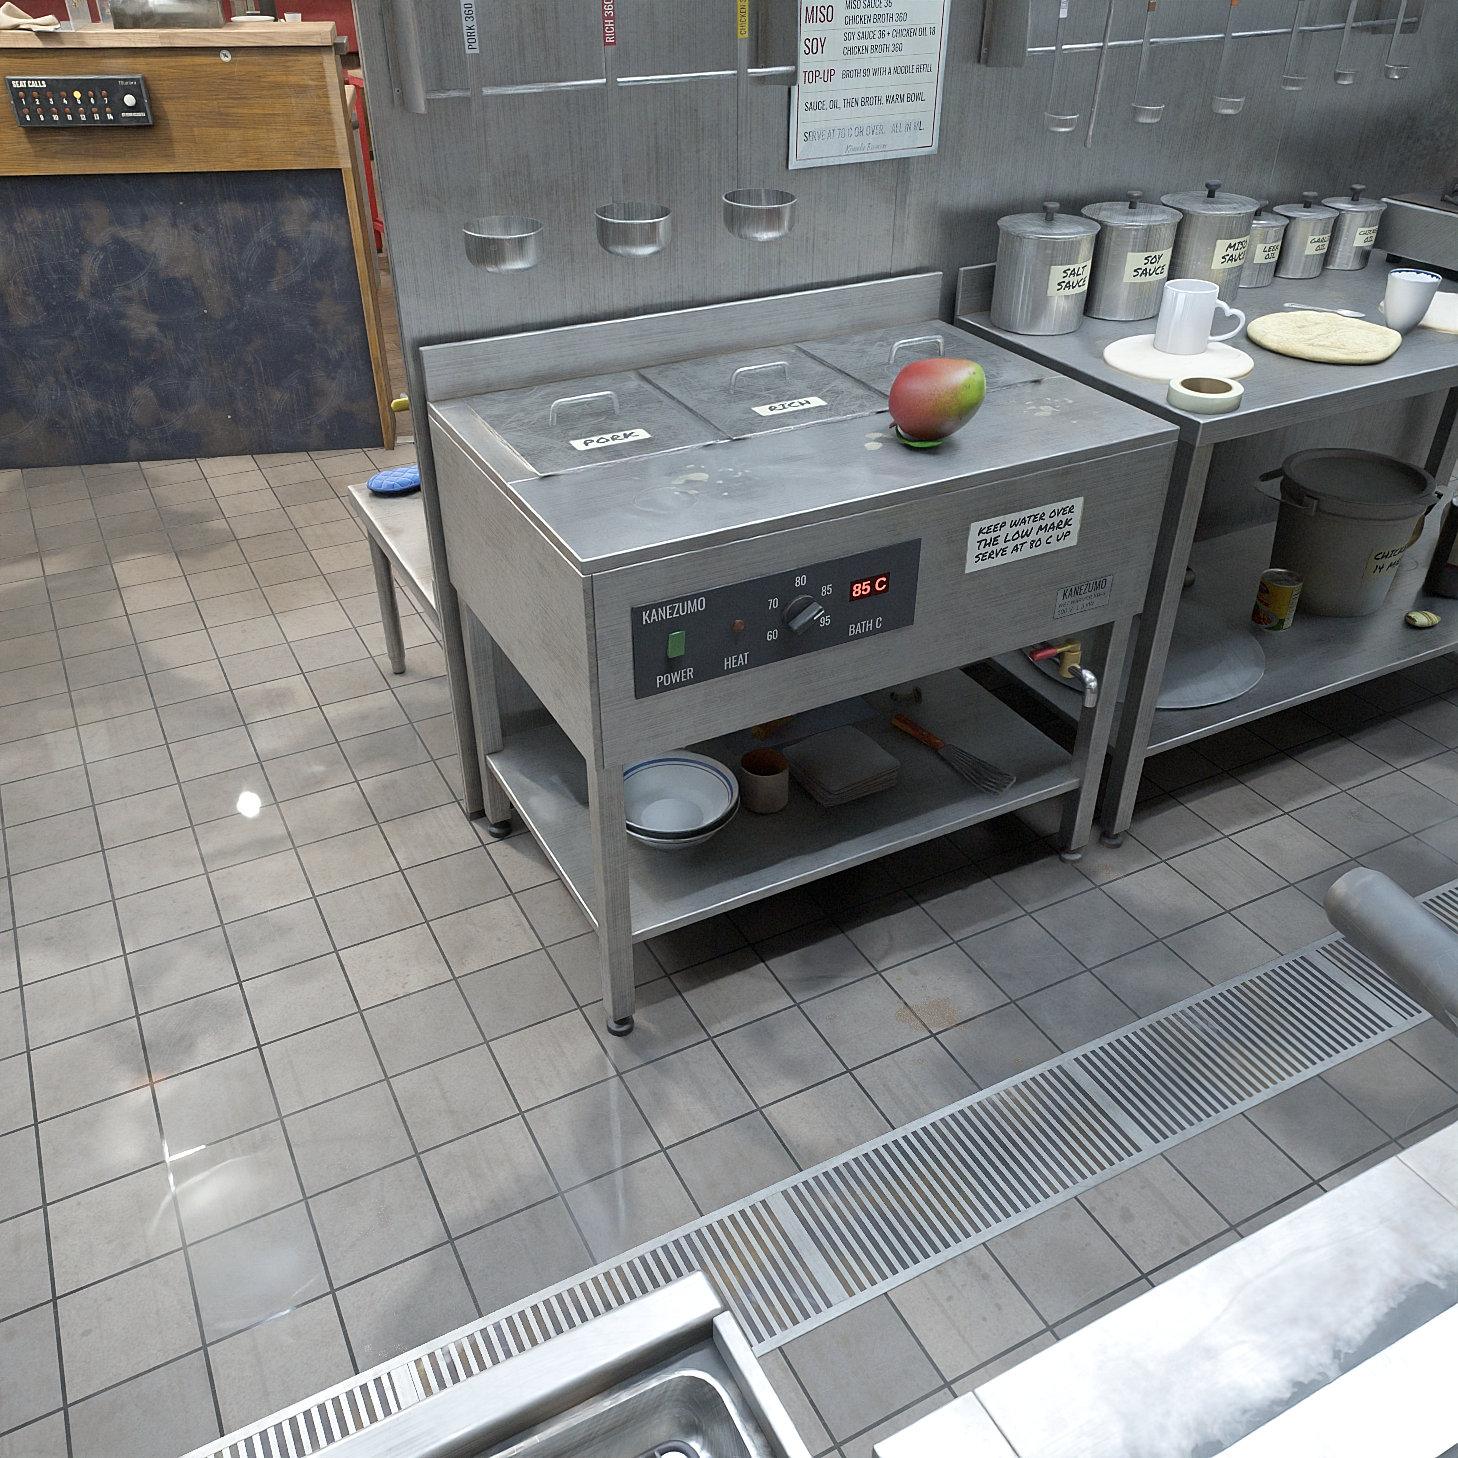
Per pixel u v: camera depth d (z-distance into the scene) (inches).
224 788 97.77
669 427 72.32
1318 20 94.65
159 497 141.87
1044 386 78.85
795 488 66.07
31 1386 59.83
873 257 86.92
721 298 83.16
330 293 143.86
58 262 137.42
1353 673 96.80
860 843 80.88
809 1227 66.58
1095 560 75.49
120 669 111.98
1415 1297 29.06
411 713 106.39
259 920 85.67
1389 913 22.07
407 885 88.60
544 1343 29.35
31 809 95.58
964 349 83.87
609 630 61.81
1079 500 72.39
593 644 61.78
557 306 78.32
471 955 82.96
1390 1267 29.68
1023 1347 61.35
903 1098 73.51
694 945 83.77
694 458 69.33
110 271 138.75
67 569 127.53
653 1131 71.56
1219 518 117.10
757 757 84.18
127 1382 59.95
